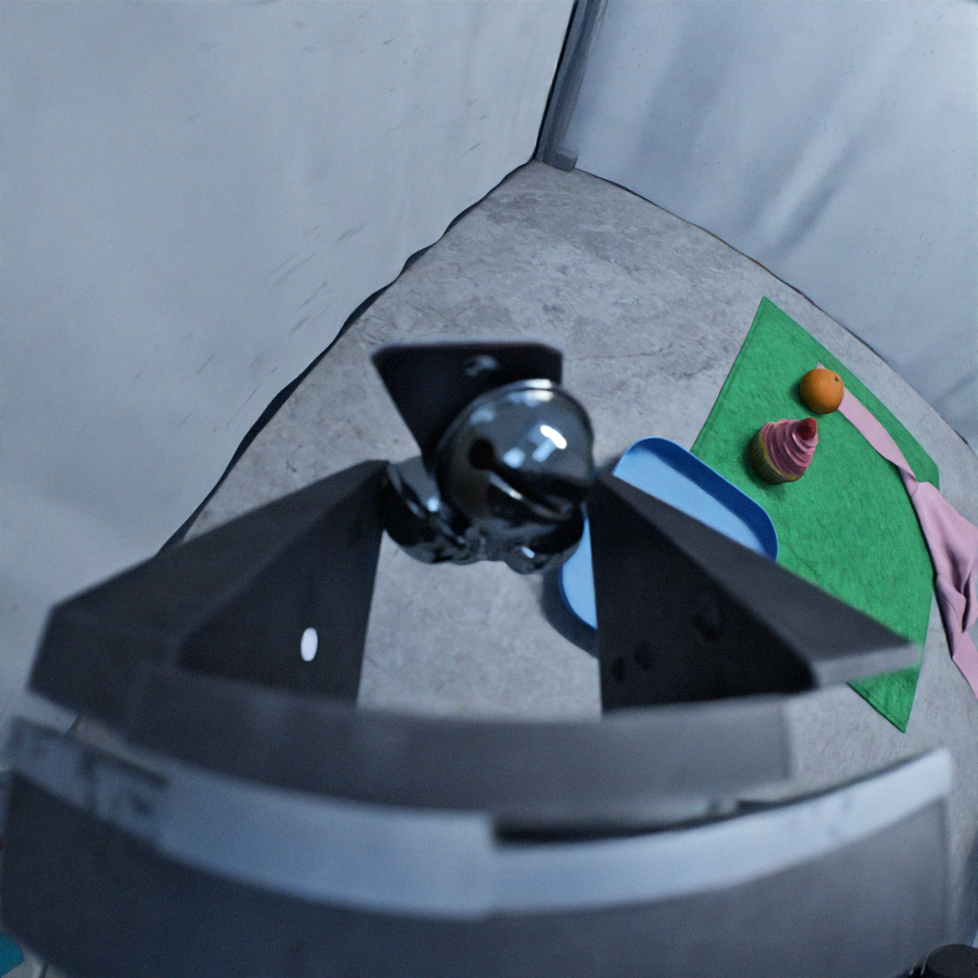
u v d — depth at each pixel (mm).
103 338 159
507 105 408
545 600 324
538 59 391
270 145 187
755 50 321
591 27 369
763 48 314
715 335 479
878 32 213
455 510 87
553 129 530
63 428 157
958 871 238
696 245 559
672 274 512
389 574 313
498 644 306
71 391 153
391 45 203
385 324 400
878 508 422
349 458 342
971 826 267
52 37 53
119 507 224
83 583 203
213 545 53
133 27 77
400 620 301
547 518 77
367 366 378
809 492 407
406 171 332
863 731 313
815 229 480
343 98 213
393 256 395
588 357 424
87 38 65
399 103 253
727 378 447
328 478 96
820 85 316
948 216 329
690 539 70
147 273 169
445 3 209
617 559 98
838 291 532
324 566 72
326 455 340
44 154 83
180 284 195
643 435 398
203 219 183
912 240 391
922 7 151
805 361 496
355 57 192
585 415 83
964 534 419
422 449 120
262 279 255
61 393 147
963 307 402
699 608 56
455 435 76
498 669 299
